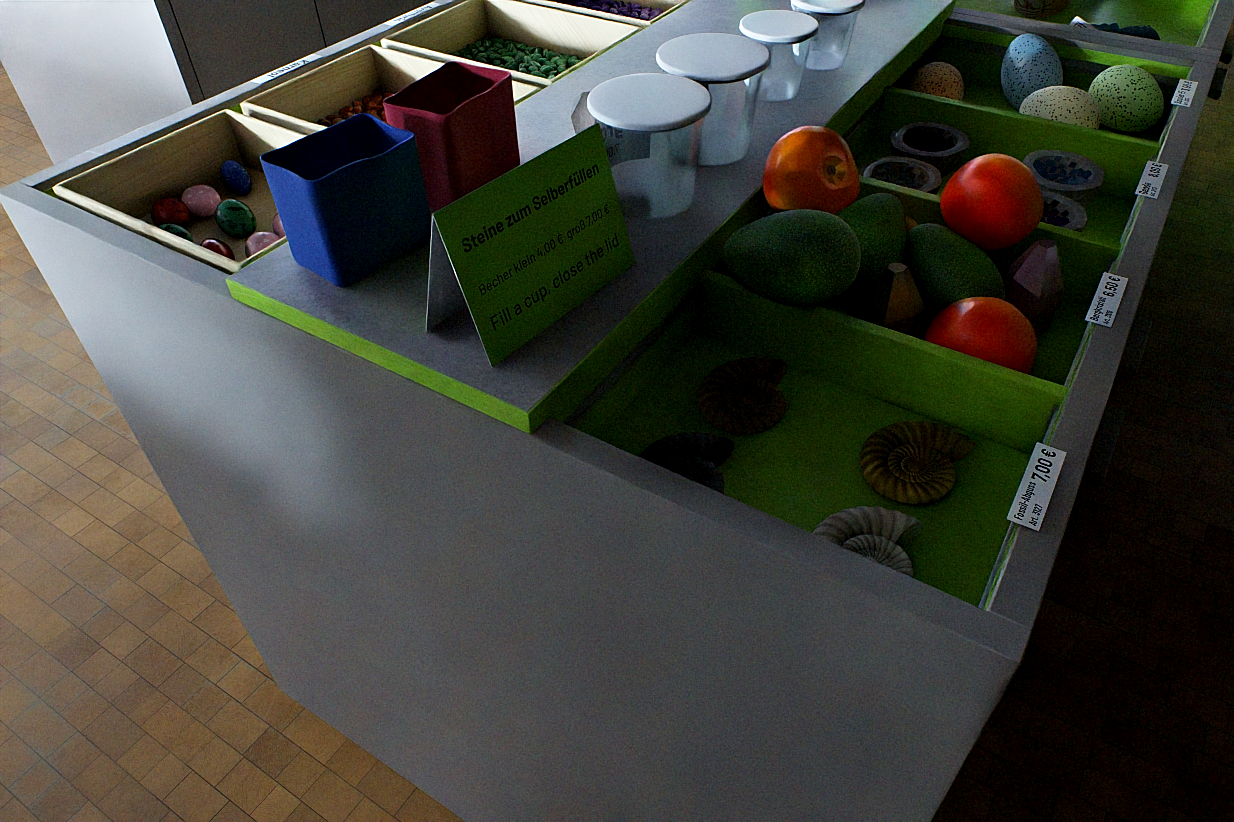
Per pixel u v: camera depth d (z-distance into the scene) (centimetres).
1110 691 136.3
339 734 132.9
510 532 61.3
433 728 101.8
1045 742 130.4
